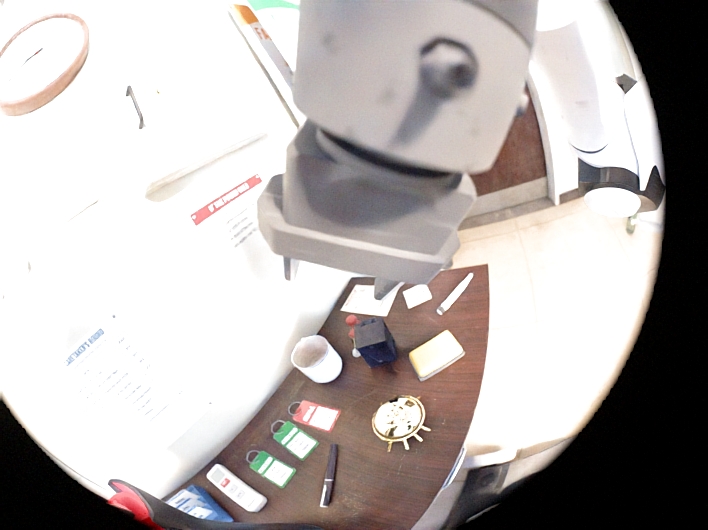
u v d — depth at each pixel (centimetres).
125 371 21.8
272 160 59.5
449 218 8.0
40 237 17.7
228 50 44.1
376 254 10.0
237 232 47.0
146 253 32.5
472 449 25.0
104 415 13.7
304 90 6.2
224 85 41.4
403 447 16.2
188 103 34.8
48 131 20.4
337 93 5.1
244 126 43.1
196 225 40.7
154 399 22.9
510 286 83.5
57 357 12.9
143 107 28.5
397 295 50.7
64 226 21.9
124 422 15.8
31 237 16.0
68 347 15.7
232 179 49.4
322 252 10.8
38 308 13.8
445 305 37.5
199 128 35.7
